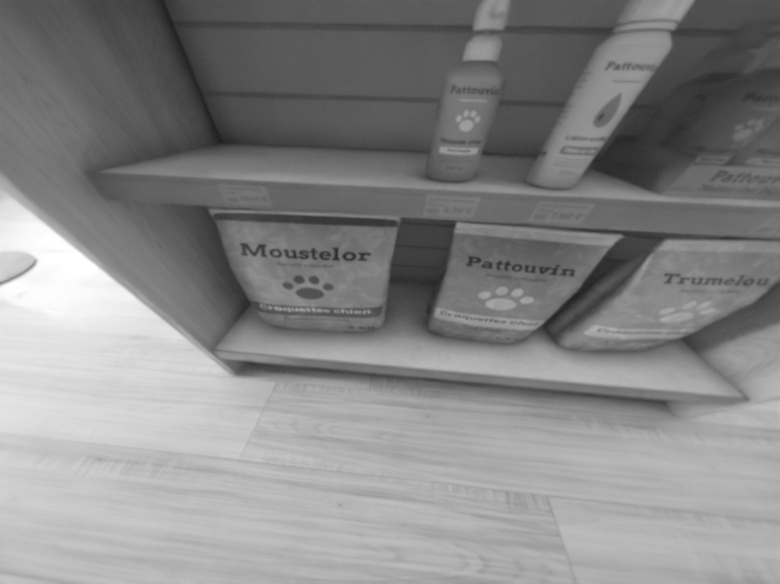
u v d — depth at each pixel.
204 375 0.621
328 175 0.295
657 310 0.401
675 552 0.395
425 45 0.338
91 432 0.511
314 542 0.393
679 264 0.359
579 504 0.439
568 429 0.540
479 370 0.494
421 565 0.377
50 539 0.389
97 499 0.428
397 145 0.439
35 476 0.451
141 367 0.634
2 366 0.627
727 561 0.388
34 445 0.490
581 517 0.425
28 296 0.839
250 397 0.579
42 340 0.694
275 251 0.394
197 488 0.443
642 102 0.363
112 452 0.484
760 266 0.361
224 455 0.485
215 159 0.350
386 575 0.368
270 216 0.376
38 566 0.366
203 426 0.526
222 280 0.519
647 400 0.590
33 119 0.231
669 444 0.521
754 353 0.459
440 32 0.327
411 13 0.316
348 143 0.444
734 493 0.457
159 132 0.349
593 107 0.213
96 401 0.562
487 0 0.186
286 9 0.323
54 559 0.372
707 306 0.393
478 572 0.373
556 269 0.377
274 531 0.402
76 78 0.257
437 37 0.331
